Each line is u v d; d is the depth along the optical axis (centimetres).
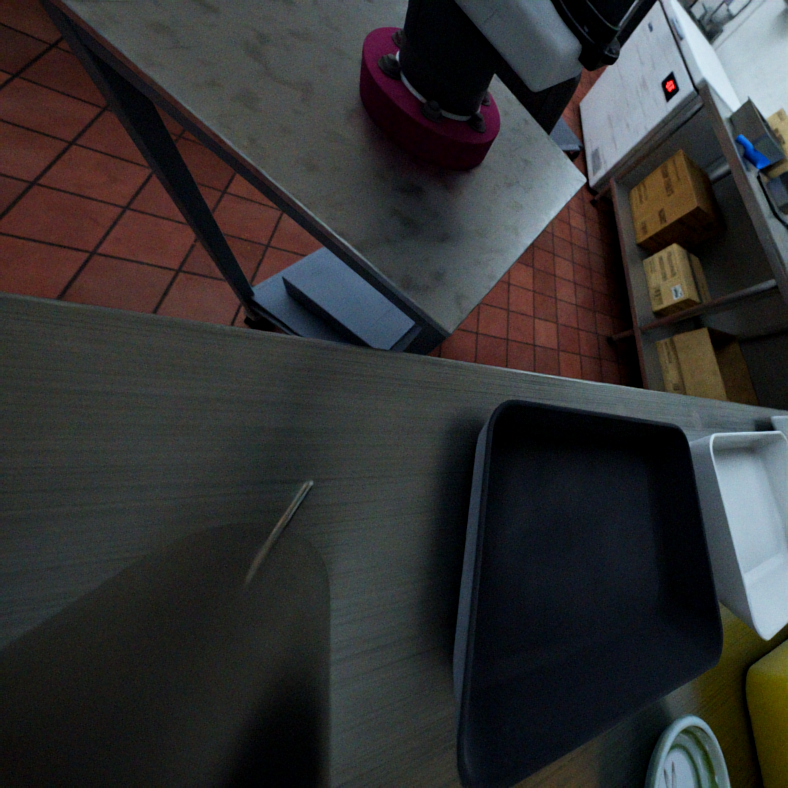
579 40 25.9
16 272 67.0
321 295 71.1
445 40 27.1
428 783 14.8
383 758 14.3
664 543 27.6
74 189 76.5
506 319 139.5
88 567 11.8
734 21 222.7
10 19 80.8
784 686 25.6
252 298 71.6
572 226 196.9
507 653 18.2
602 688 18.1
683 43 170.8
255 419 15.9
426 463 19.7
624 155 196.0
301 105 29.0
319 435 17.1
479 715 15.3
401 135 32.5
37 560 11.2
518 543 20.8
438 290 30.3
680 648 22.3
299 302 76.7
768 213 120.4
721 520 29.1
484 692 16.5
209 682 5.6
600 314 180.7
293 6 32.5
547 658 19.1
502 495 21.4
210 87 25.0
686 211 161.1
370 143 31.9
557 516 23.2
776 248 108.4
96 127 82.9
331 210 27.0
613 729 20.4
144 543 12.7
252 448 15.4
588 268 190.4
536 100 104.3
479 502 16.8
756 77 198.5
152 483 13.3
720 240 195.1
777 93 184.6
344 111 31.4
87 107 83.3
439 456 20.3
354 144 30.7
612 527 25.6
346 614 15.2
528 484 22.8
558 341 153.3
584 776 18.5
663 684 19.1
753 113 142.3
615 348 177.3
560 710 16.4
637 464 29.9
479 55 28.5
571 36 25.2
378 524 17.2
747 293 116.1
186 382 15.0
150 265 79.4
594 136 231.0
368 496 17.4
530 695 16.8
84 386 13.2
